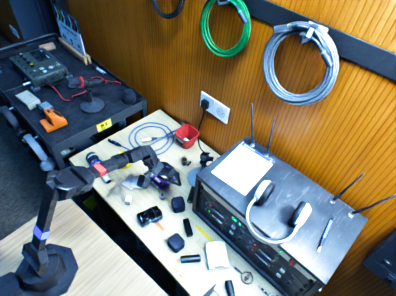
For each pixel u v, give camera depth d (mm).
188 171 1378
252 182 1039
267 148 1103
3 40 3506
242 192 1007
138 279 1045
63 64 1784
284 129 1094
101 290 1011
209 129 1441
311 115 978
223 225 1114
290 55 923
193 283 1040
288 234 914
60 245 1106
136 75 1694
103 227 2002
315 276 836
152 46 1435
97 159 1321
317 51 854
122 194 1266
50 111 1383
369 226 1037
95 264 1069
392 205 930
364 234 1072
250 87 1111
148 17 1343
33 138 1372
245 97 1156
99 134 1864
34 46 1874
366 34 741
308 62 891
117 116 1496
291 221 901
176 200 1217
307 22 802
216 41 1117
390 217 958
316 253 879
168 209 1234
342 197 1059
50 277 957
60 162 1394
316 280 862
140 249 1855
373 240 1056
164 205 1245
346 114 887
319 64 869
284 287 1020
